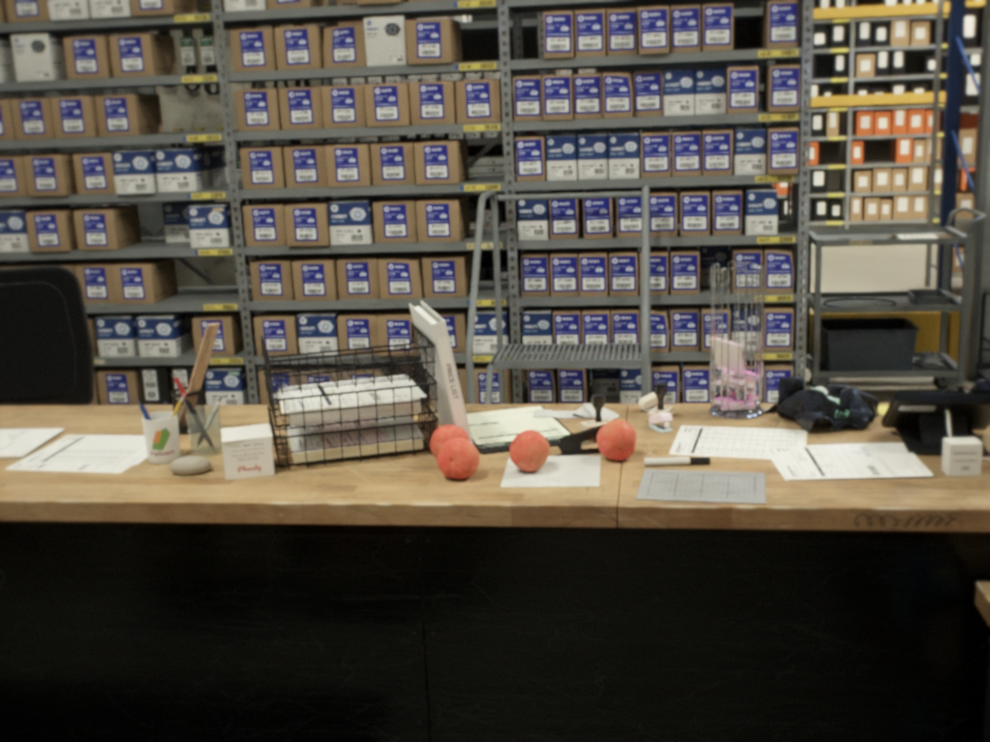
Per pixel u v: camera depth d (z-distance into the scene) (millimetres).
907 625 2204
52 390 4184
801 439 2520
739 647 2260
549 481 2316
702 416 2726
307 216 4731
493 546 2277
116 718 2487
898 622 2205
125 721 2486
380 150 4670
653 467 2378
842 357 6195
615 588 2264
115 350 5028
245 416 2886
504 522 2208
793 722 2283
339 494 2293
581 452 2475
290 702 2421
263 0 4575
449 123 4591
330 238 4782
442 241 4715
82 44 4709
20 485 2427
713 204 4544
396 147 4659
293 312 4982
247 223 4800
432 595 2320
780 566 2209
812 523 2129
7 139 4855
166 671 2443
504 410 2832
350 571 2331
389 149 4664
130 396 5068
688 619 2260
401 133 4621
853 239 6204
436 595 2318
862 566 2188
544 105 4516
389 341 4812
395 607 2337
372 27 4534
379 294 4828
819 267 6029
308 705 2417
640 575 2251
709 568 2229
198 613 2399
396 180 4691
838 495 2177
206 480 2411
